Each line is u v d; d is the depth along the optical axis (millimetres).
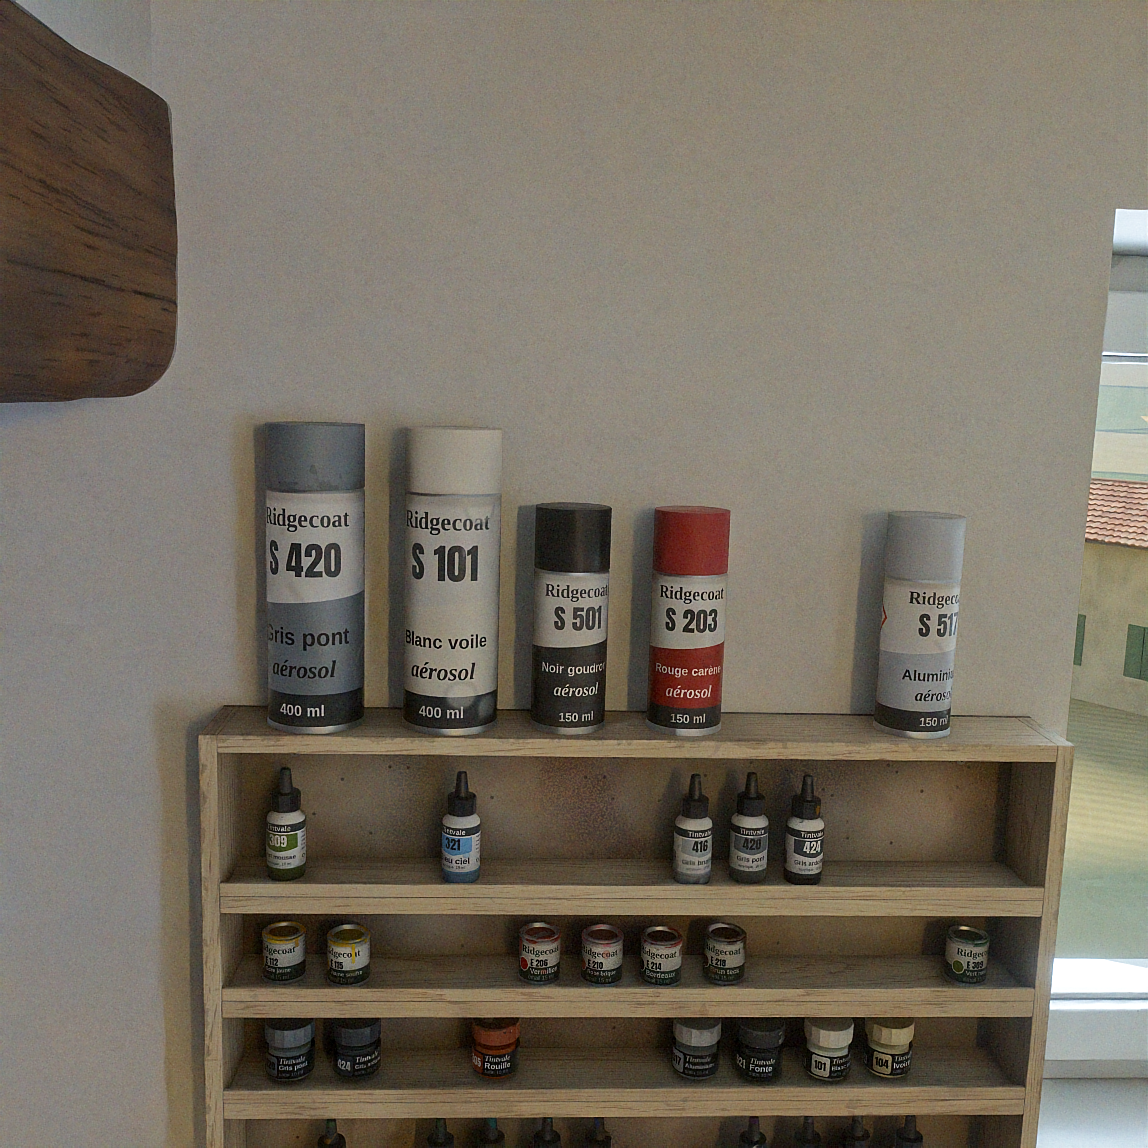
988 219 828
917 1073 879
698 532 787
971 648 875
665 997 824
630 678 864
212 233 802
